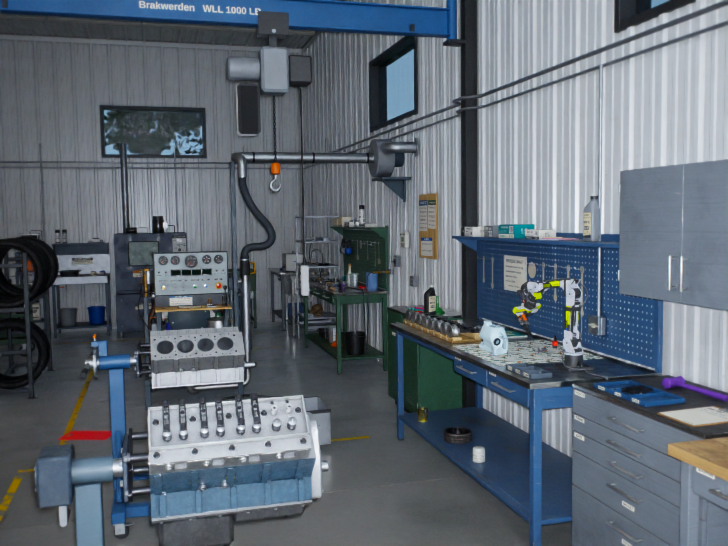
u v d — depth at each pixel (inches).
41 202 447.44
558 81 181.68
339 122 398.13
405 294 301.38
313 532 160.07
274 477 96.63
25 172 444.62
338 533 159.38
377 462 205.16
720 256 116.82
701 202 120.44
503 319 214.30
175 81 464.31
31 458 213.02
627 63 156.88
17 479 195.69
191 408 93.02
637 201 136.31
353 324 382.59
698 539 109.61
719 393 126.70
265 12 209.21
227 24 209.34
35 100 443.36
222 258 268.94
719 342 134.77
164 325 309.71
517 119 206.12
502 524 162.78
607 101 165.54
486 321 176.67
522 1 200.83
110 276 461.96
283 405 95.74
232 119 474.91
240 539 157.10
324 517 168.00
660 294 131.01
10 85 438.89
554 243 169.60
